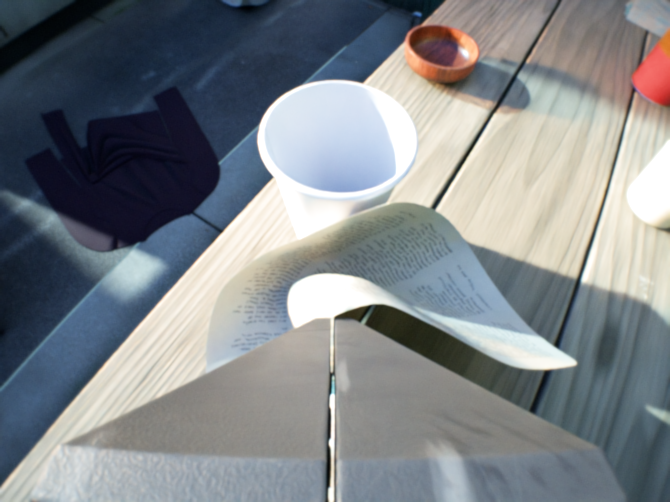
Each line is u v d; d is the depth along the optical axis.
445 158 0.344
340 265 0.276
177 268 1.202
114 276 1.178
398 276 0.266
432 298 0.250
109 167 1.362
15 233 1.231
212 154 1.420
